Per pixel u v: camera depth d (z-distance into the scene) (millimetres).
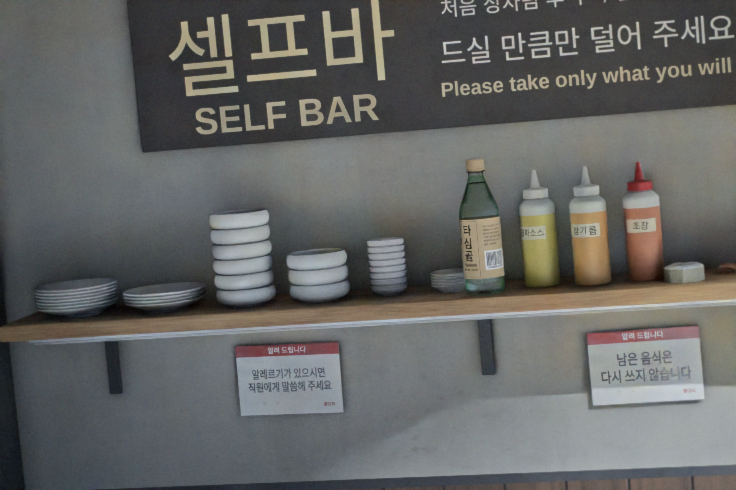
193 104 3467
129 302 3376
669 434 3383
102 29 3517
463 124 3364
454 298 3210
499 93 3343
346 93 3402
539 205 3232
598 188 3212
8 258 3615
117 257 3567
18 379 3642
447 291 3298
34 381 3636
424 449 3485
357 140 3439
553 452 3433
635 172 3216
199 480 3588
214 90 3455
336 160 3452
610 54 3292
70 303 3383
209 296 3537
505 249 3405
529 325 3413
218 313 3295
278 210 3487
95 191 3560
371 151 3435
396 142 3423
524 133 3371
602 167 3349
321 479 3535
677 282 3149
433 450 3481
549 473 3439
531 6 3311
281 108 3432
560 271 3388
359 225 3458
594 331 3389
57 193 3577
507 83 3337
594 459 3418
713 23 3248
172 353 3568
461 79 3354
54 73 3548
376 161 3436
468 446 3466
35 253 3602
